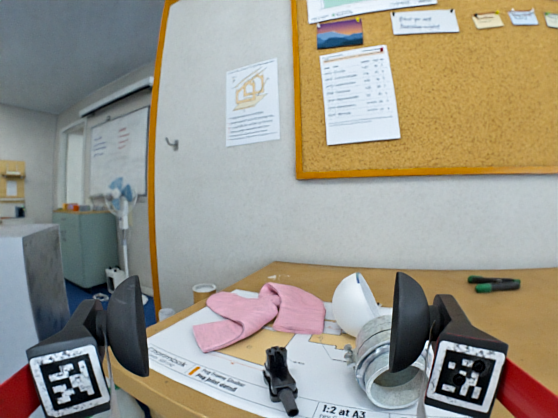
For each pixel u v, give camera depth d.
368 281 0.575
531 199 0.516
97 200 2.684
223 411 0.196
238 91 0.877
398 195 0.672
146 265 2.306
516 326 0.276
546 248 0.493
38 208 3.084
